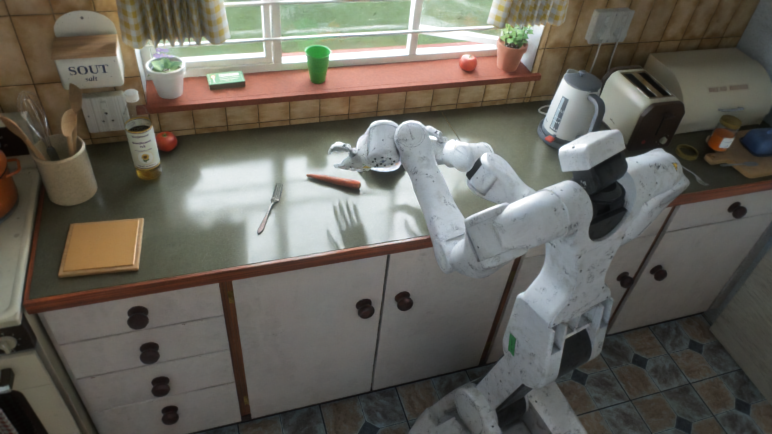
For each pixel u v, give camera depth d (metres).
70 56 1.481
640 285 2.271
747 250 2.354
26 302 1.354
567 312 1.308
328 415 2.186
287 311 1.712
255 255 1.528
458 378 2.356
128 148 1.791
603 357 2.500
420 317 1.947
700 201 1.944
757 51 2.286
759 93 2.185
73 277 1.419
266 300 1.650
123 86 1.700
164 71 1.738
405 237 1.631
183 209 1.624
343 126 1.986
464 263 1.220
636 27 2.143
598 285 1.319
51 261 1.447
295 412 2.182
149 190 1.666
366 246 1.592
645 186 1.199
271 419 2.153
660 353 2.544
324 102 1.949
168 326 1.598
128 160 1.751
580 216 1.120
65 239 1.503
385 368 2.099
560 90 1.938
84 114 1.684
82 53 1.492
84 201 1.604
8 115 1.610
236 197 1.681
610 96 2.081
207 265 1.488
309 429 2.139
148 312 1.537
